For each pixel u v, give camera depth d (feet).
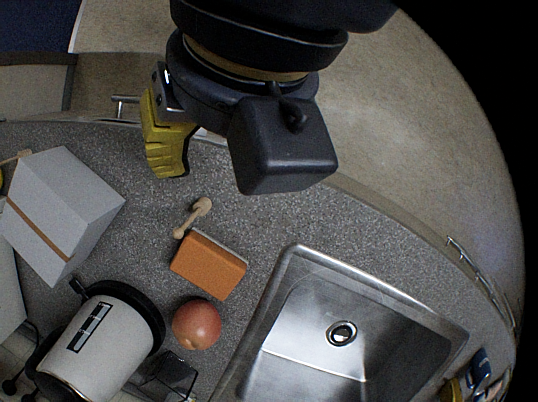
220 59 0.166
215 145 1.106
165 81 0.254
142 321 1.589
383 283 1.060
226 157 1.086
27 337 2.406
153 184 1.270
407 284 1.006
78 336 1.370
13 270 1.928
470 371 0.851
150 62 3.275
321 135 0.174
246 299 1.419
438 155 2.162
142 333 1.565
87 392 1.202
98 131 1.207
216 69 0.182
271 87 0.178
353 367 2.029
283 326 2.090
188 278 1.333
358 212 0.974
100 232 1.432
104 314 1.493
